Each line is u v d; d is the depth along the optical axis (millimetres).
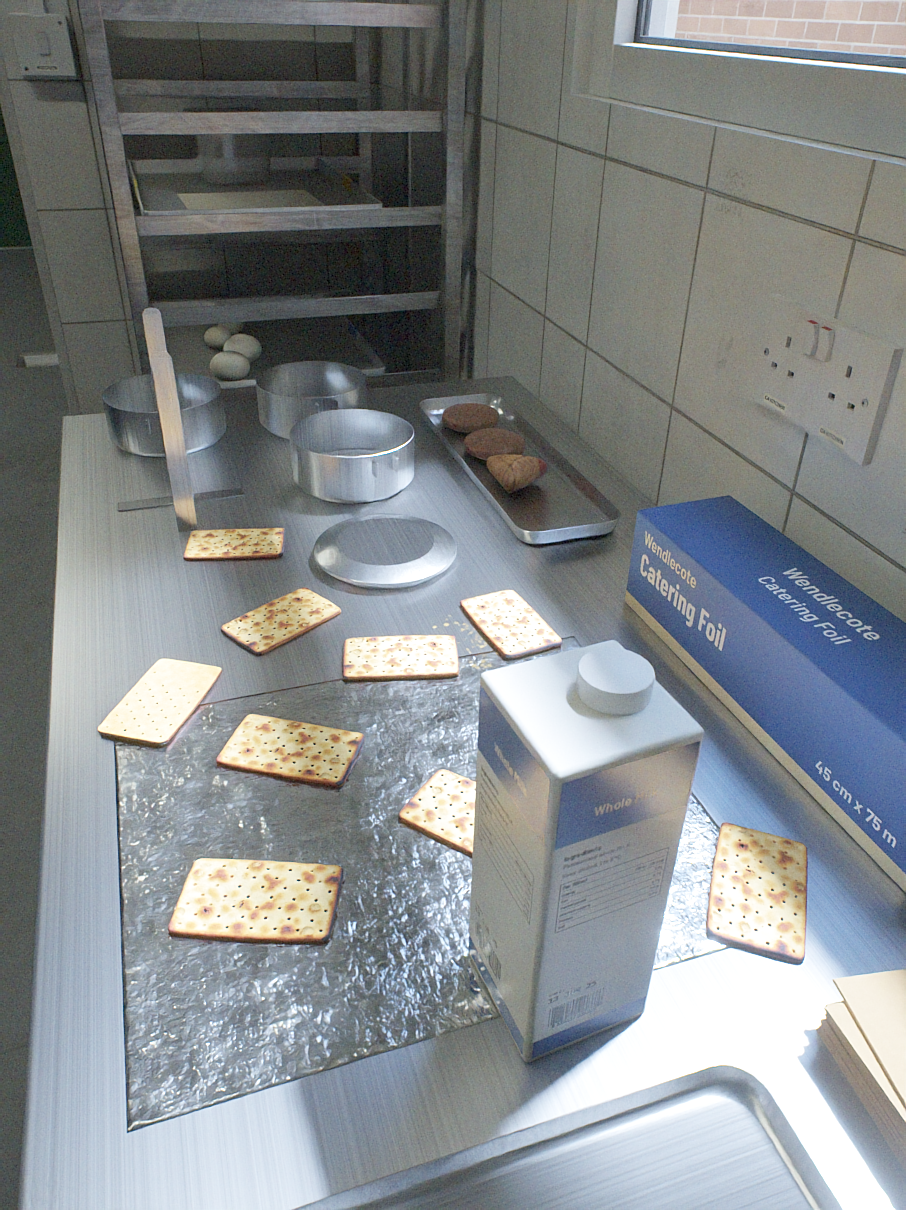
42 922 519
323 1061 455
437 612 790
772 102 759
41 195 1656
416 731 660
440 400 1163
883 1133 432
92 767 623
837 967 507
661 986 494
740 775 631
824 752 595
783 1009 485
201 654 732
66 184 1659
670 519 749
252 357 1511
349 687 700
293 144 1742
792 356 736
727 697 687
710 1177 414
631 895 415
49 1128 427
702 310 857
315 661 727
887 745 541
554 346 1175
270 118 1215
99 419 1128
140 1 1109
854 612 639
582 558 873
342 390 1173
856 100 675
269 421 1086
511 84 1178
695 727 376
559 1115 436
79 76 1585
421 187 1587
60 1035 464
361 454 1053
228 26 1616
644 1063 458
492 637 751
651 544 750
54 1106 435
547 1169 415
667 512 759
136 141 1659
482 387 1254
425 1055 459
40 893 536
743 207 779
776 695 631
